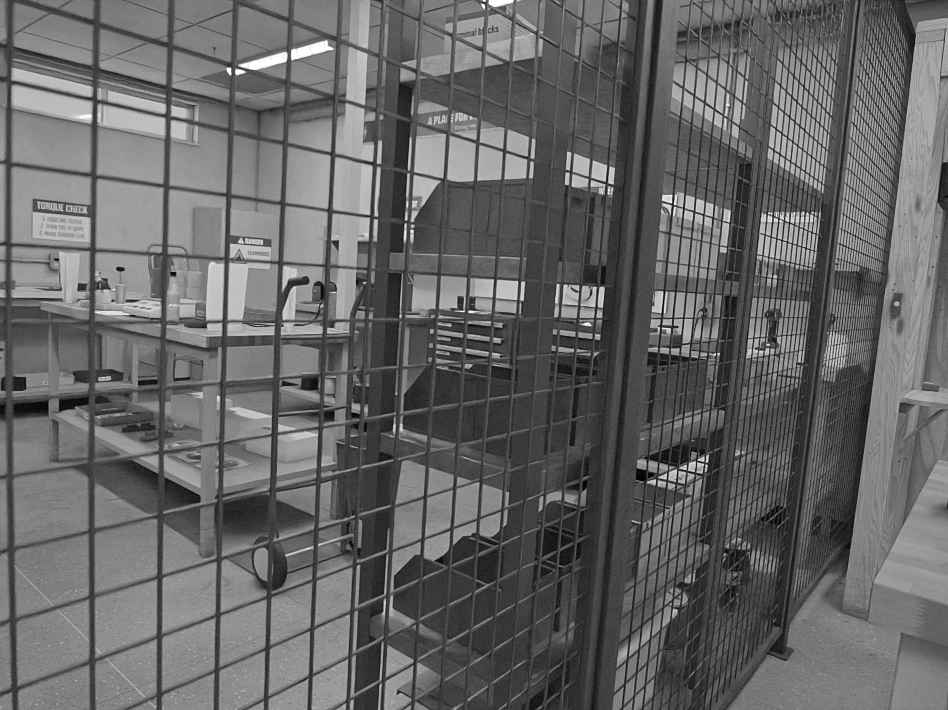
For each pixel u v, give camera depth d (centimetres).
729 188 198.1
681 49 373.4
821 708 192.9
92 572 47.2
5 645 195.9
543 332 96.6
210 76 529.3
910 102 234.1
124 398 550.3
